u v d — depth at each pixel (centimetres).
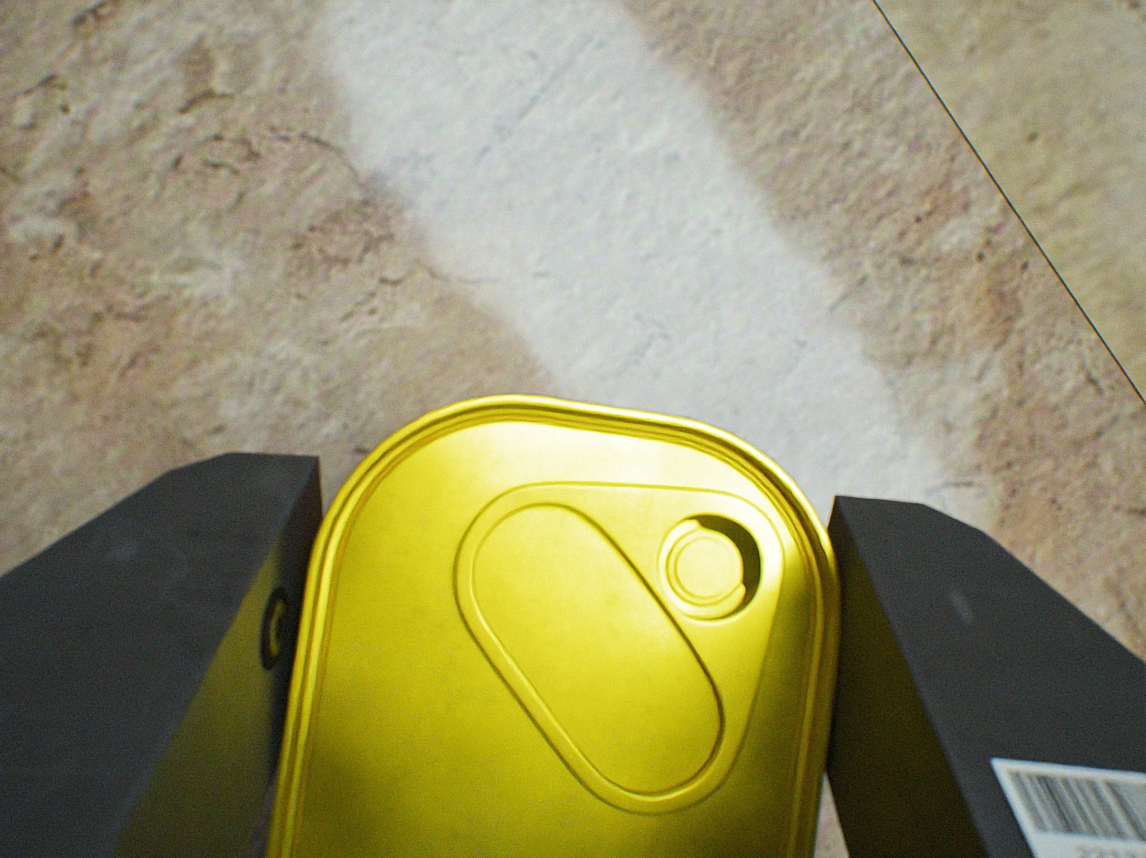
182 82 17.8
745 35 18.6
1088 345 19.2
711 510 10.2
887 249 18.9
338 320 18.0
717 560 10.3
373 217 18.1
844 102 18.8
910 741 8.1
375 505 10.1
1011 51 19.0
